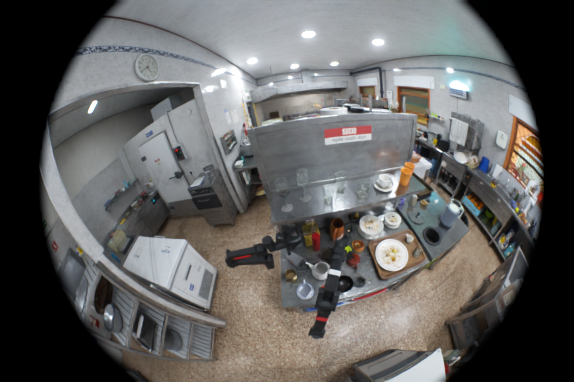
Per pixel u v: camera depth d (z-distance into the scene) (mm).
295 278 822
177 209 2852
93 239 200
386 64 3406
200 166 2400
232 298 1394
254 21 1131
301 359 702
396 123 719
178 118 1861
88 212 756
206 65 1593
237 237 2296
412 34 999
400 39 1386
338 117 701
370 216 1084
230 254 806
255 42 1892
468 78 806
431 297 802
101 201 1173
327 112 762
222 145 2200
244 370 553
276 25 1369
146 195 2434
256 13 938
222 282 1595
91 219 809
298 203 822
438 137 2341
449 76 1321
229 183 2413
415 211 1051
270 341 916
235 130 2876
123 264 842
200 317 798
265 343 893
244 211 2785
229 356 694
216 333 942
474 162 1256
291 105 6935
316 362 648
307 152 811
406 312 827
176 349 375
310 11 1015
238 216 2745
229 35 1343
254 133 728
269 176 882
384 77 3873
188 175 2478
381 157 849
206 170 2079
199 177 2270
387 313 924
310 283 808
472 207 1229
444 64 1262
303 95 6666
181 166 2356
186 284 1038
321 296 437
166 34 575
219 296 1407
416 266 656
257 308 1283
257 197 3182
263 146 776
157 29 415
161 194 2683
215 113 2004
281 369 600
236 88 3086
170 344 369
